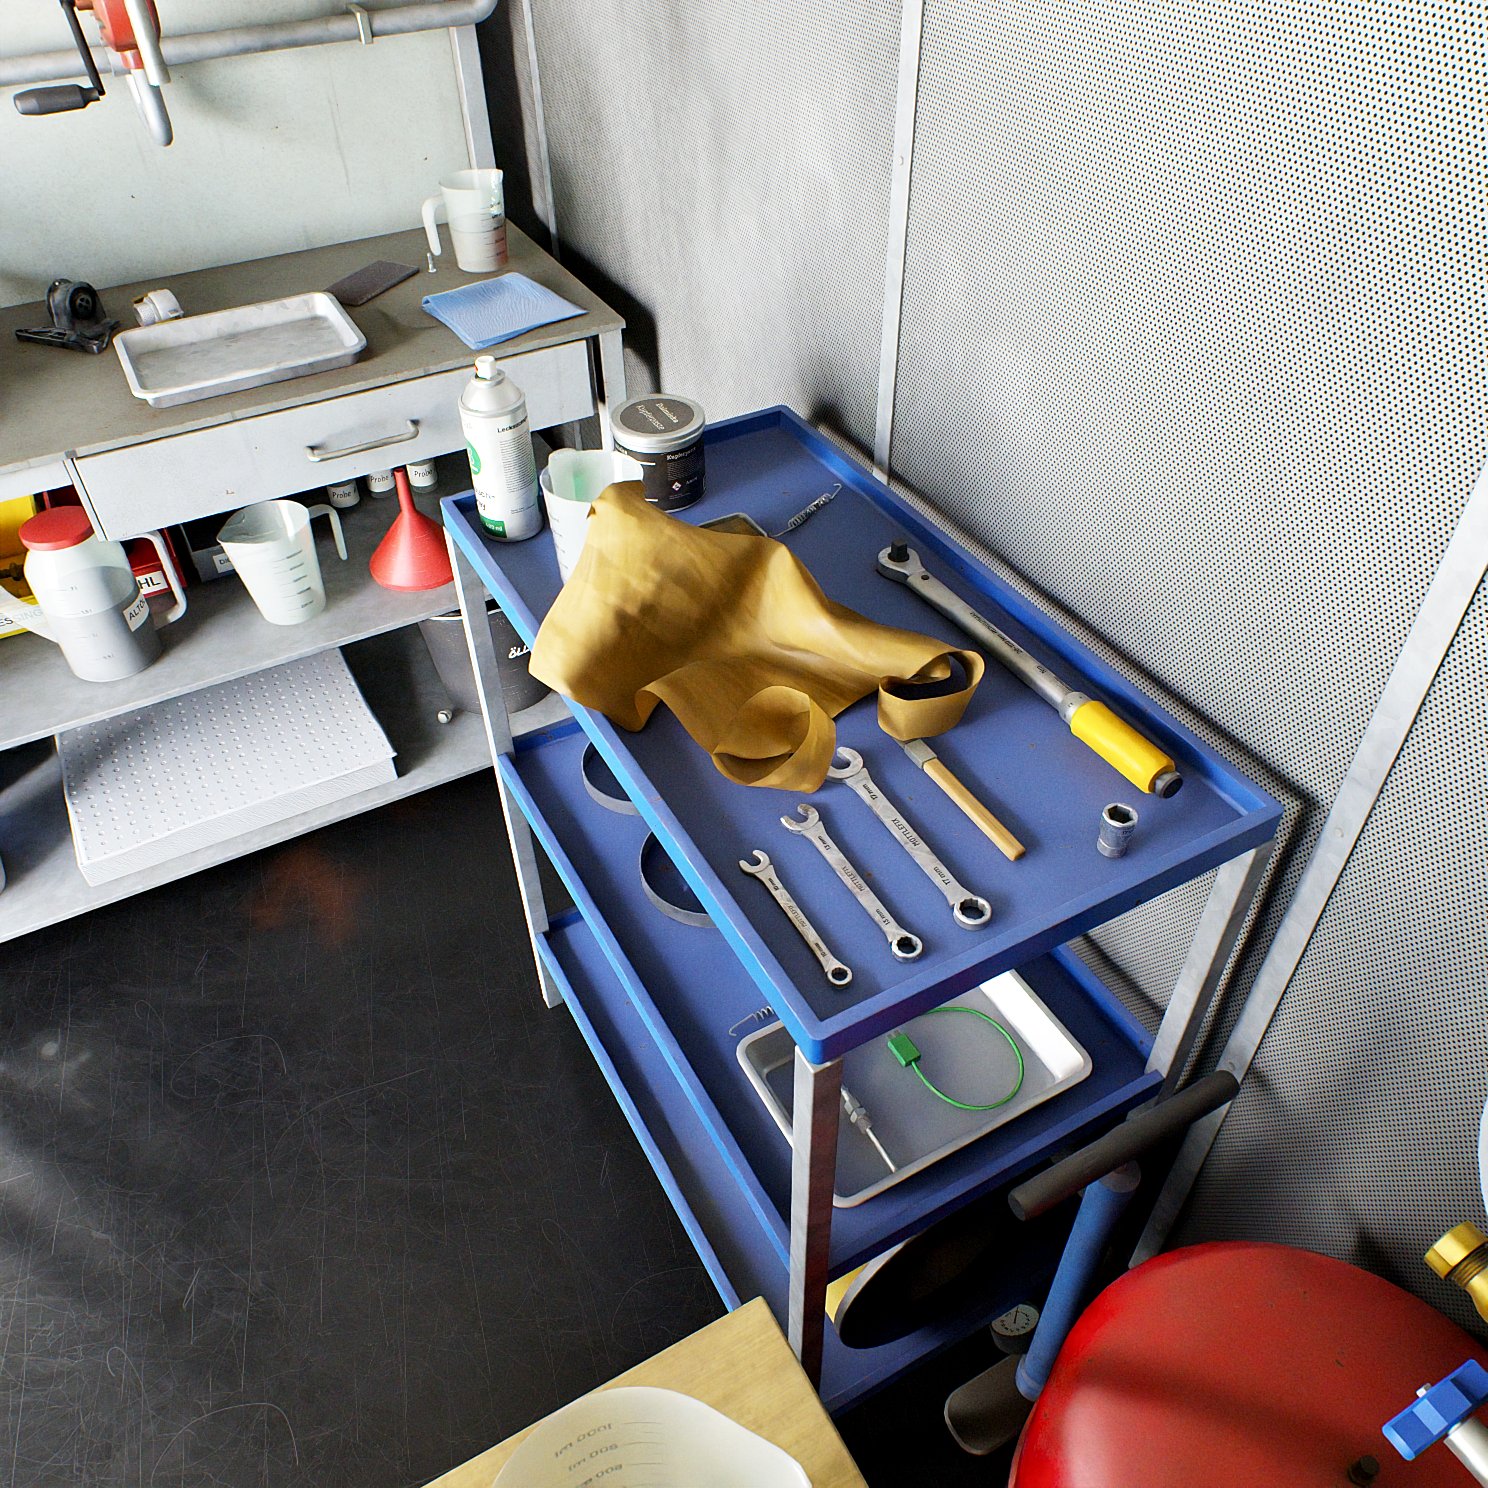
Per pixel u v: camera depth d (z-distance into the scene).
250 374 1.559
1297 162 0.790
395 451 1.677
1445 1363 0.904
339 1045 1.843
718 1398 0.649
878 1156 1.135
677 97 1.509
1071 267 1.004
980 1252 1.351
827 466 1.376
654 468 1.269
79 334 1.703
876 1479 1.398
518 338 1.690
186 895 2.069
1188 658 1.037
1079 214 0.976
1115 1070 1.202
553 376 1.726
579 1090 1.780
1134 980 1.273
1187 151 0.863
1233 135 0.826
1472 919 0.868
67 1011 1.896
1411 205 0.733
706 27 1.391
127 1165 1.702
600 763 1.542
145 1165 1.701
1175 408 0.955
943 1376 1.480
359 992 1.915
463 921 2.019
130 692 1.739
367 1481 1.404
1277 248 0.825
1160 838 0.945
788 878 0.920
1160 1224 1.386
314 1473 1.411
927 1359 1.344
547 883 2.078
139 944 1.992
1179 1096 1.105
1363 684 0.884
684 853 0.911
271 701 2.157
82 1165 1.703
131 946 1.990
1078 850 0.937
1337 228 0.781
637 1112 1.550
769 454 1.400
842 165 1.244
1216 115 0.832
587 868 1.410
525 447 1.213
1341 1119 1.062
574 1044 1.838
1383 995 0.969
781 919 0.891
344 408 1.606
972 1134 1.109
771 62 1.297
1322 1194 1.119
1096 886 0.910
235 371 1.621
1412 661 0.836
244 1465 1.418
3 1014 1.894
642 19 1.522
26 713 1.707
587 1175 1.681
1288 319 0.836
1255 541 0.928
